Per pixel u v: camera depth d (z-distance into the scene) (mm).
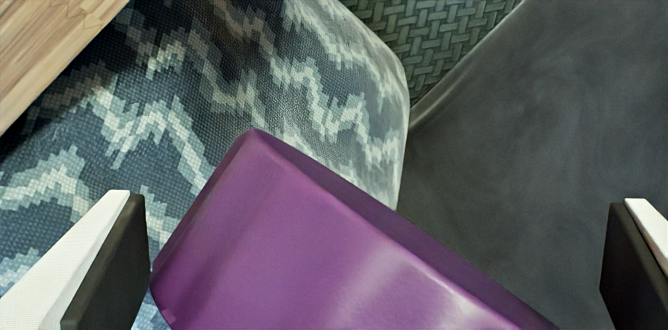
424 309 102
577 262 717
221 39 528
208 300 110
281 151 120
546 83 724
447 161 765
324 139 607
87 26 365
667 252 107
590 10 711
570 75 716
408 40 776
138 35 486
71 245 109
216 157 500
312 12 634
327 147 605
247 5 567
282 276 107
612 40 702
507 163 741
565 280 719
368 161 639
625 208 122
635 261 111
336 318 102
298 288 106
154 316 458
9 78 370
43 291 98
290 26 598
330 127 616
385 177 654
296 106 592
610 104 704
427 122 770
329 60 624
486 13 779
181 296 116
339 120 623
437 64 800
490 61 749
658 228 114
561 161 722
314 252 106
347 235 104
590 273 712
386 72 689
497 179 745
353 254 103
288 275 107
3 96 374
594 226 713
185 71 498
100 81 460
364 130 643
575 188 718
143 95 473
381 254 102
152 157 474
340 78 627
